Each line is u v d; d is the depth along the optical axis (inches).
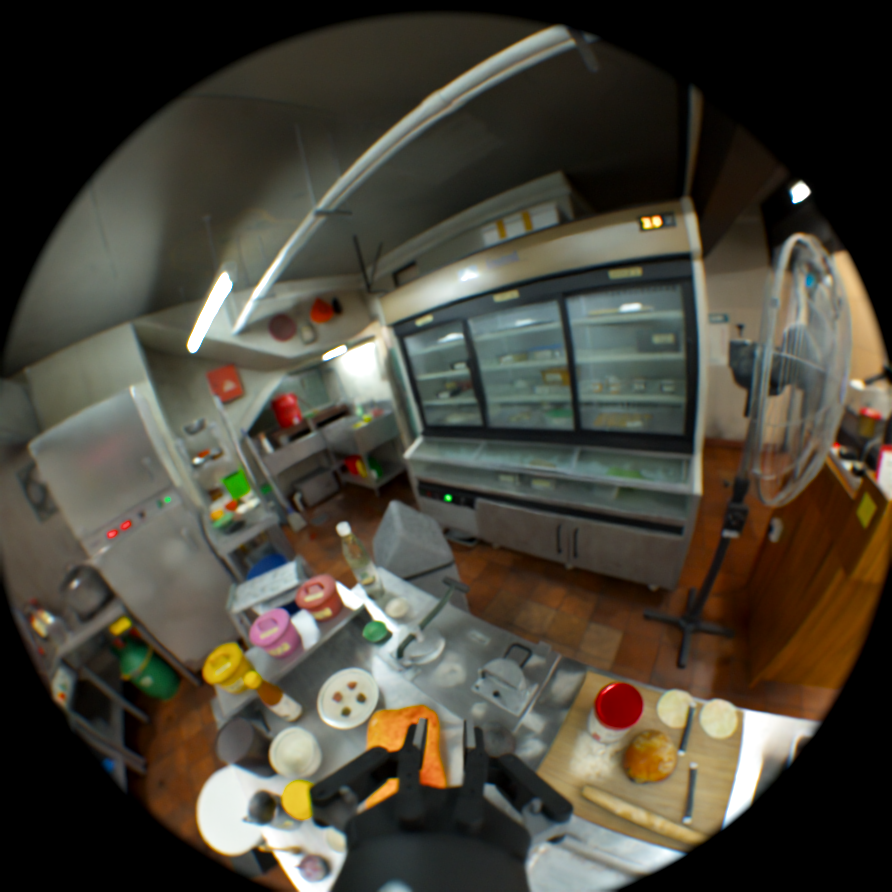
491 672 21.01
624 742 13.64
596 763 13.04
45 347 30.23
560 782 12.64
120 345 51.02
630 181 50.74
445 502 89.01
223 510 73.89
